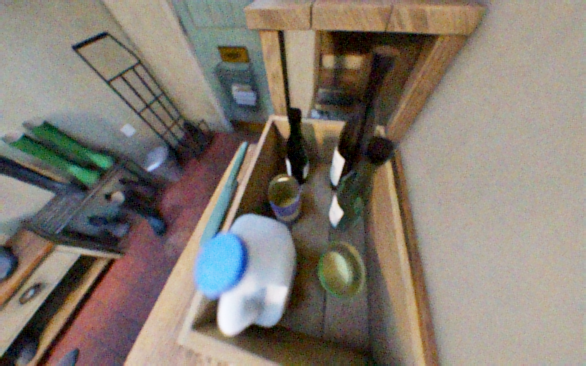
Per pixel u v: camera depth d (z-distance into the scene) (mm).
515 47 161
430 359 198
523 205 139
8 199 851
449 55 245
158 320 291
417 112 330
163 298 310
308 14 249
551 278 114
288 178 327
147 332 282
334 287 294
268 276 143
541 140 131
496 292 150
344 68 1028
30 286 793
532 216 131
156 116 1447
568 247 108
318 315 275
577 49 114
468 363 164
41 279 828
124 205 1097
